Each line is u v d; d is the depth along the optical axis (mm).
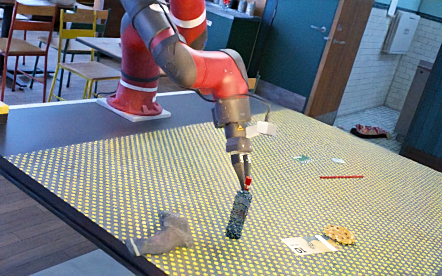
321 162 1947
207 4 6245
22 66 5201
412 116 5975
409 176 2054
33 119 1644
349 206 1624
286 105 6218
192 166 1608
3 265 2343
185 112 2106
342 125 6190
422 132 5378
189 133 1882
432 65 5757
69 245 2608
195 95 2383
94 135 1646
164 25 1192
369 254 1360
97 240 1199
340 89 5668
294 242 1316
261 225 1360
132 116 1853
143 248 1108
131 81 1873
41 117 1676
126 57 1851
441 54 5171
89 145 1562
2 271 2304
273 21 6170
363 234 1462
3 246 2470
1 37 4571
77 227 1233
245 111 1227
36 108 1738
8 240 2522
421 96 5331
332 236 1381
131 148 1621
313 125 2404
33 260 2429
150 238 1151
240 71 1234
